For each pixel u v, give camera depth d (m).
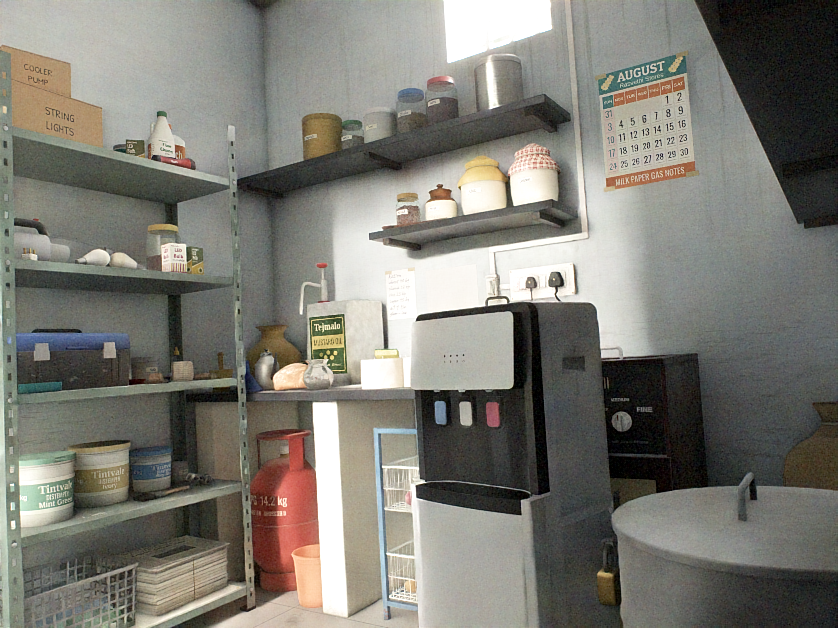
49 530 1.866
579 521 1.466
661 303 2.246
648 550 0.739
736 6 0.645
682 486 1.777
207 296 2.899
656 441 1.720
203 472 2.742
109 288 2.400
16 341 1.932
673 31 2.239
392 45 2.879
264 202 3.234
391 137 2.565
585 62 2.405
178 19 2.885
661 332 2.244
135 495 2.327
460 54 2.820
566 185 2.437
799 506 0.823
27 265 1.871
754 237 2.094
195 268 2.451
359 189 2.964
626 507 0.904
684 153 2.212
